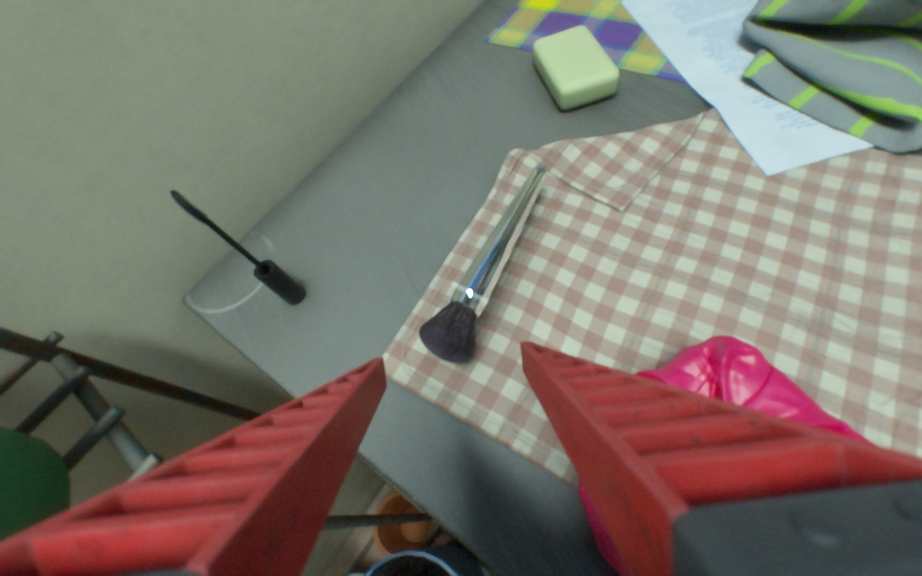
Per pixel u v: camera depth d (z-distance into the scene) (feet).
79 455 0.689
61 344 0.952
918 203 0.858
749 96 1.094
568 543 0.687
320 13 1.109
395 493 2.741
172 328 1.158
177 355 1.208
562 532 0.696
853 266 0.822
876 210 0.870
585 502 0.660
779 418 0.232
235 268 1.147
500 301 0.933
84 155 0.838
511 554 0.695
